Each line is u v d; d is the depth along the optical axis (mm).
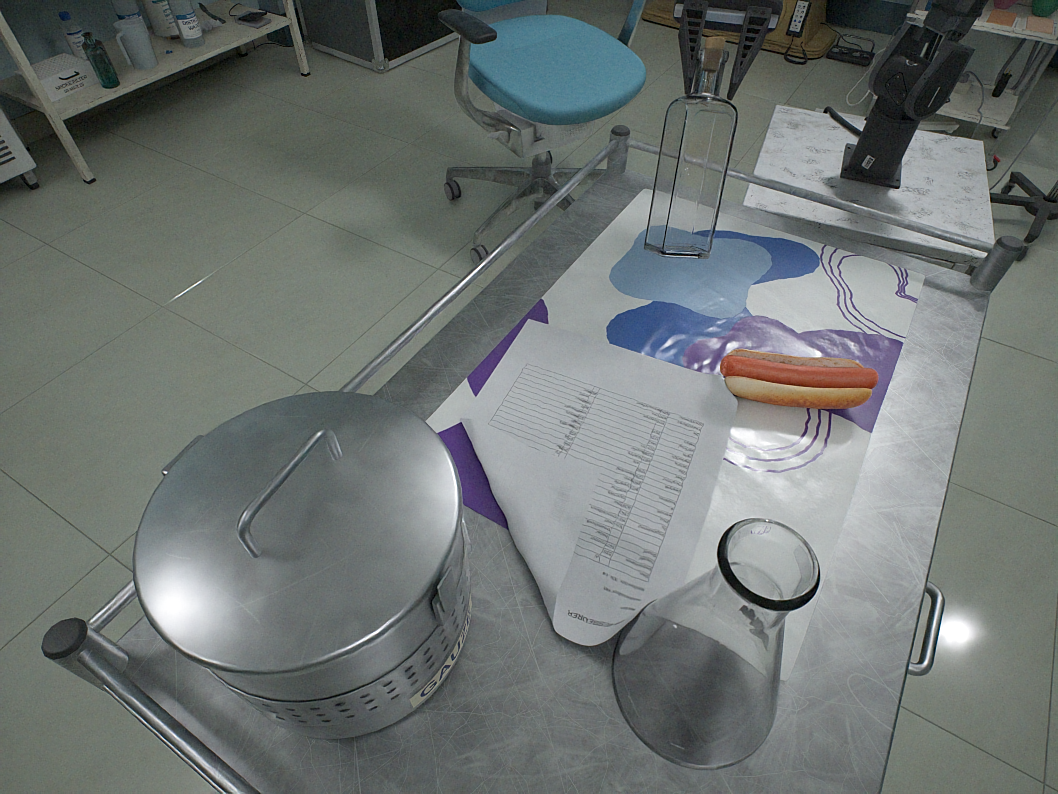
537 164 2087
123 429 1618
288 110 2772
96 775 1116
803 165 923
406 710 382
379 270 2049
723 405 554
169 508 325
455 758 376
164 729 345
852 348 603
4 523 1440
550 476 504
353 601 293
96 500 1481
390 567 304
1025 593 1348
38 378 1730
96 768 1123
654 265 684
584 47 1881
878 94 846
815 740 384
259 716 390
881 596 443
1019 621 1309
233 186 2368
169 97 2845
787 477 507
